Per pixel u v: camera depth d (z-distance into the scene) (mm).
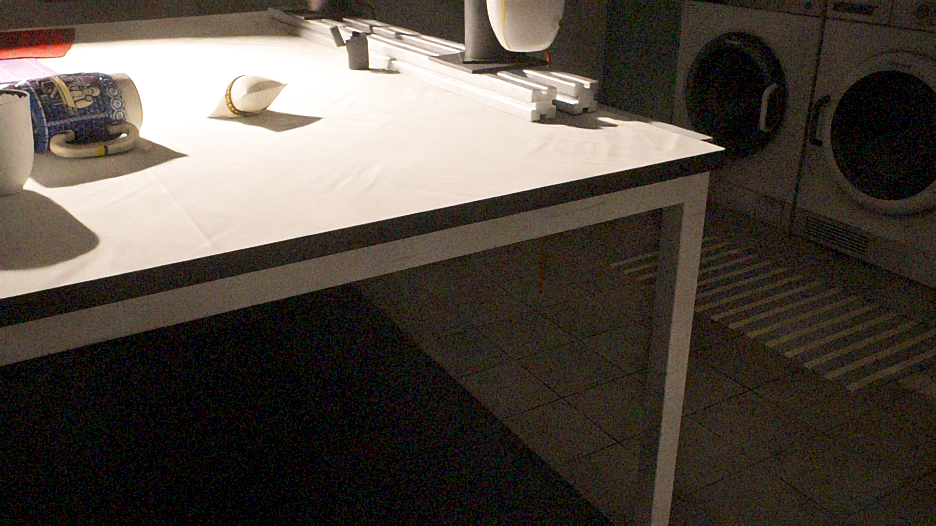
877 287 2461
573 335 2203
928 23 2255
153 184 832
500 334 2211
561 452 1741
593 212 878
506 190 808
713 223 2944
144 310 665
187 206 772
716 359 2084
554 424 1833
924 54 2289
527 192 810
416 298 2411
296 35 1719
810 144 2669
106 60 1469
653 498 1117
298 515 1231
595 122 1046
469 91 1161
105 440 1405
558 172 859
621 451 1743
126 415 1472
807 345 2133
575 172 859
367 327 1766
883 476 1662
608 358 2092
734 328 2223
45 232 714
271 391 1540
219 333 1746
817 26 2557
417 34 1456
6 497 1273
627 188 877
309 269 728
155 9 2529
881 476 1662
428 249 786
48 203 782
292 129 1025
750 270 2558
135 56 1505
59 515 1235
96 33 1764
